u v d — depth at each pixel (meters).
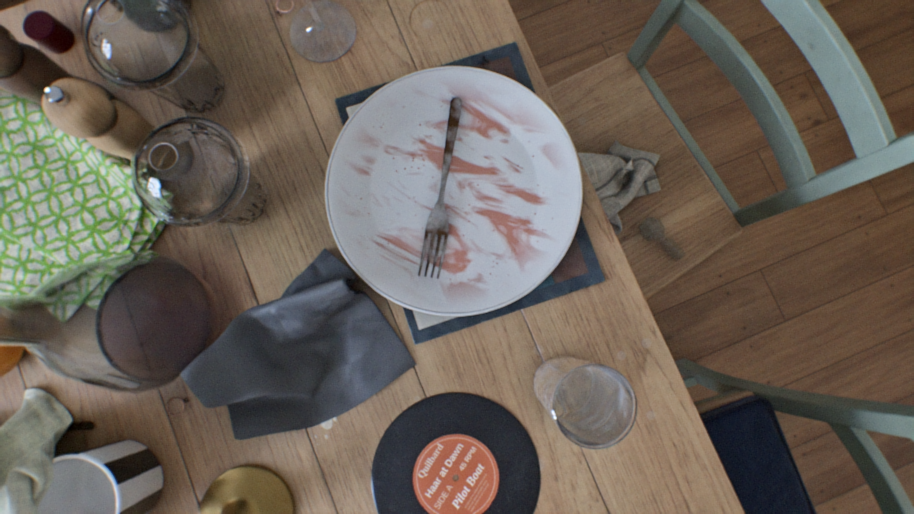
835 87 0.634
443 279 0.541
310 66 0.585
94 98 0.429
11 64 0.450
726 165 1.356
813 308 1.311
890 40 1.398
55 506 0.493
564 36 1.397
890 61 1.391
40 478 0.452
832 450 1.270
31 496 0.451
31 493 0.452
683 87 1.381
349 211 0.543
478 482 0.529
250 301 0.553
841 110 0.638
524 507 0.527
